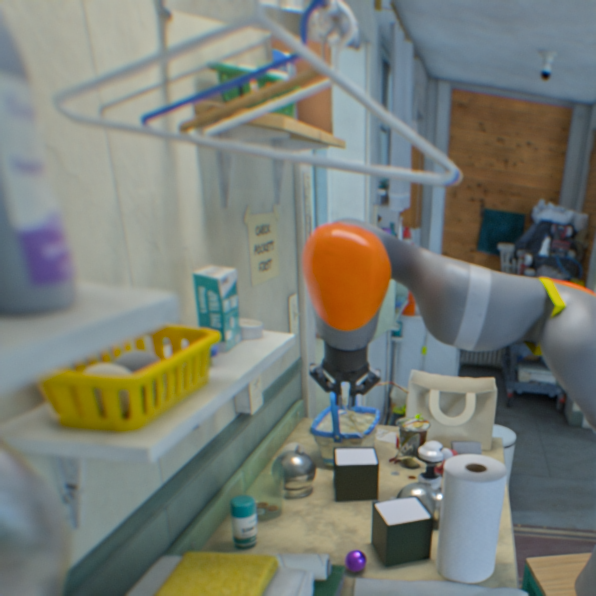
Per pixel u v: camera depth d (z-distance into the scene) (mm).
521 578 2696
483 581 1172
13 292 374
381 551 1185
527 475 3718
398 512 1186
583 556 1587
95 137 766
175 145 960
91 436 650
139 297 470
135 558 944
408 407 1683
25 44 650
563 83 4288
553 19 2835
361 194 2592
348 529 1279
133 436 663
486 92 4909
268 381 1503
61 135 707
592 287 4312
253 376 937
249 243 1294
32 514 526
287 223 1551
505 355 5600
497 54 3705
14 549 519
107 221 800
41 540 536
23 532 522
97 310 420
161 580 837
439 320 911
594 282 4260
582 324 938
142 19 854
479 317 906
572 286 1015
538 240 4758
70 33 714
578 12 2682
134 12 834
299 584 876
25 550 527
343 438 1476
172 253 973
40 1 668
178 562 843
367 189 2589
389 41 2916
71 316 398
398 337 3847
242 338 1068
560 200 5290
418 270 939
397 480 1517
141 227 880
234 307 1005
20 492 521
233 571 834
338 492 1368
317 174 3626
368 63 2399
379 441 1726
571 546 3007
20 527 520
